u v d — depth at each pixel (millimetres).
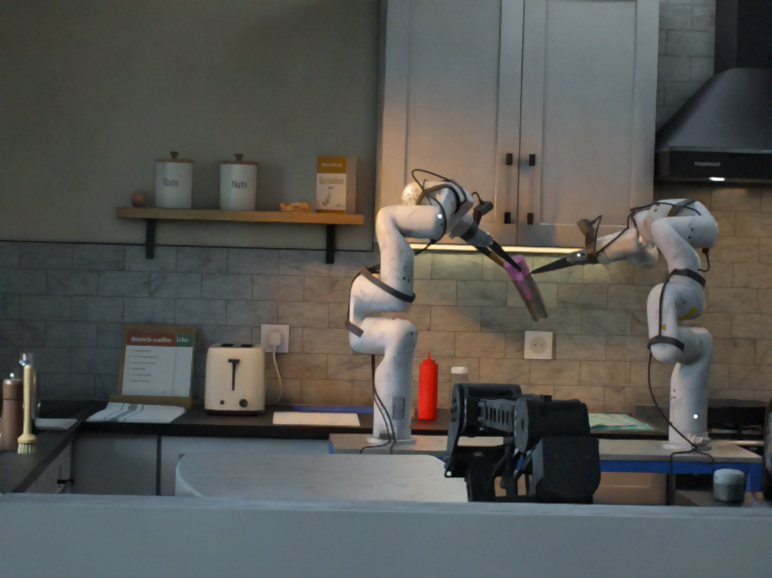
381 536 1178
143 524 1168
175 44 5776
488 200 5504
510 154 5453
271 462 3940
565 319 5868
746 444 5276
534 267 5857
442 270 5840
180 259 5790
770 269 5902
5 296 5762
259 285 5808
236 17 5784
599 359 5879
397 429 4839
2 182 5758
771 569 1194
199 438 5208
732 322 5900
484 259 5847
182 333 5731
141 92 5774
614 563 1187
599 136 5517
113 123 5772
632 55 5515
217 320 5804
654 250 5331
